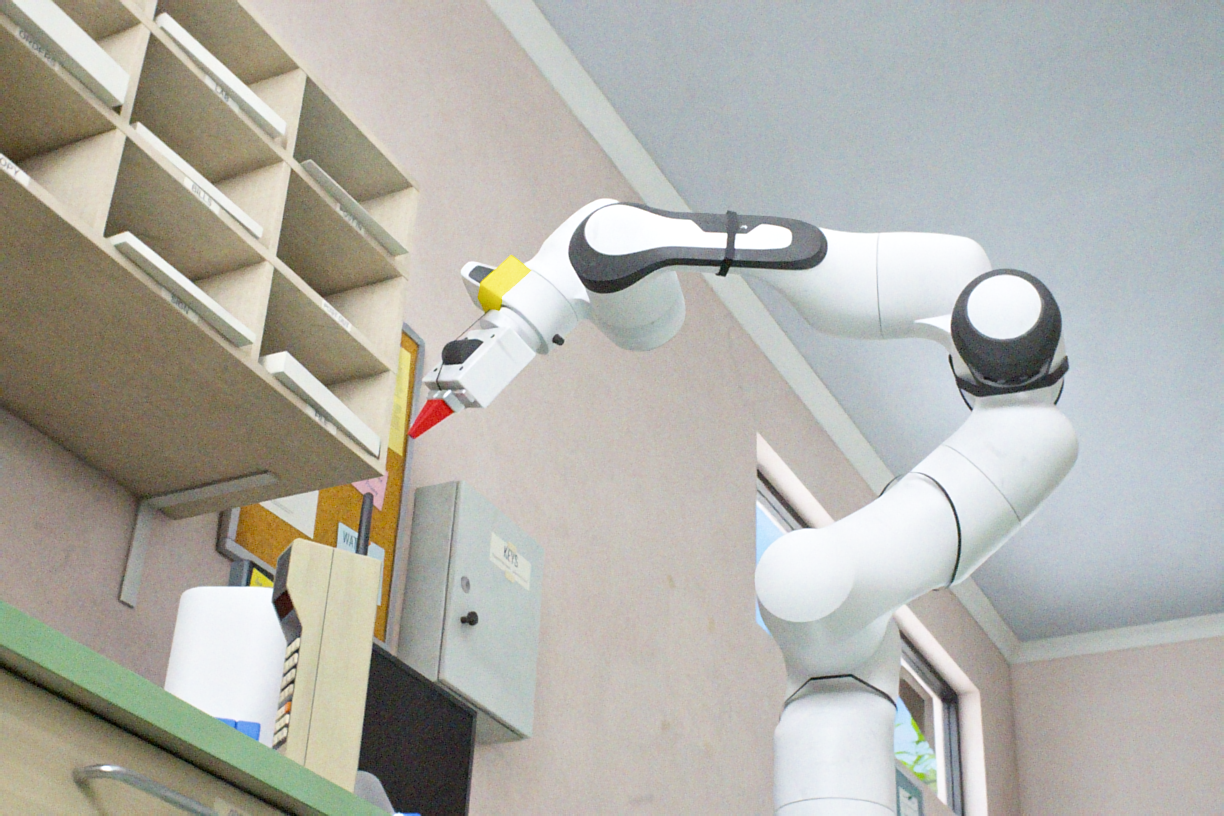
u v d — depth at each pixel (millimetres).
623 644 3443
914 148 3864
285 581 1640
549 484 3299
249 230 2025
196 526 2360
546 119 3611
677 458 3867
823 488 4711
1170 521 5281
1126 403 4723
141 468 2195
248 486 2214
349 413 2124
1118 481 5088
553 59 3645
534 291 1908
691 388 4020
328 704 1600
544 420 3333
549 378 3387
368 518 1722
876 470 5068
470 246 3208
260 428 2094
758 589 1640
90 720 1263
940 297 1795
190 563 2334
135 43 1916
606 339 3658
